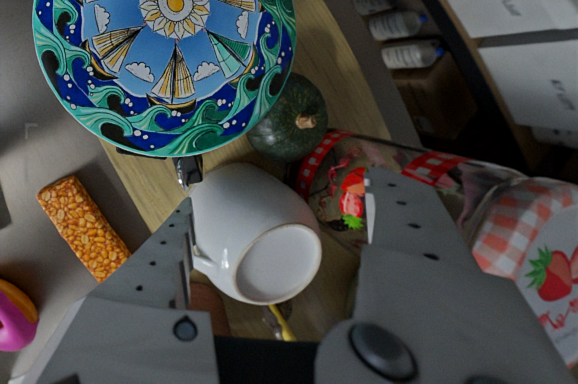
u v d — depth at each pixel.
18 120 0.204
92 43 0.114
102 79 0.110
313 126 0.095
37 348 0.144
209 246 0.096
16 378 0.135
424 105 0.469
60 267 0.166
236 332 0.105
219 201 0.114
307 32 0.151
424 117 0.472
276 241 0.076
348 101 0.127
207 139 0.095
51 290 0.161
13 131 0.204
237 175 0.127
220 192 0.121
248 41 0.095
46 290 0.162
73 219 0.162
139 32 0.108
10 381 0.134
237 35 0.096
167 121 0.100
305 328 0.085
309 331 0.083
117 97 0.107
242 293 0.070
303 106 0.108
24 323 0.131
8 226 0.186
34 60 0.211
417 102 0.501
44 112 0.200
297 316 0.092
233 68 0.095
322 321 0.082
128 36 0.109
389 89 0.114
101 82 0.111
